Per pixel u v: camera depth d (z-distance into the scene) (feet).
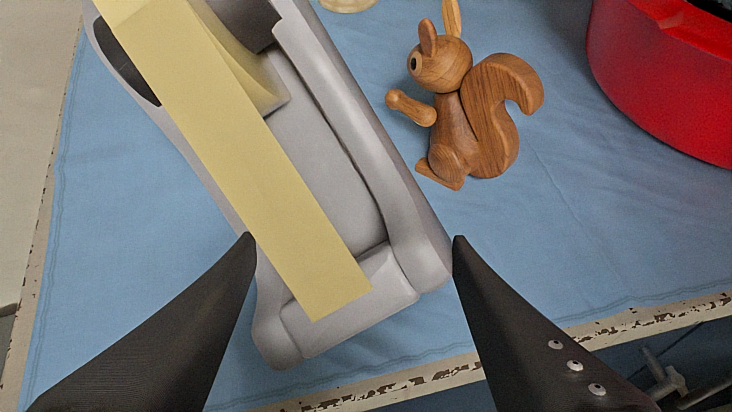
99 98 1.684
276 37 0.449
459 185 1.375
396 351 1.109
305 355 0.420
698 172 1.411
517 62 1.060
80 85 1.730
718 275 1.207
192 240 1.311
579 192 1.377
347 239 0.515
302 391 1.060
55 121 2.421
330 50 0.468
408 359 1.097
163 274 1.247
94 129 1.589
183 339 0.298
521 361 0.291
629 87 1.421
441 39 1.162
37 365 1.112
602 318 1.145
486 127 1.201
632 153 1.463
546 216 1.329
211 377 0.342
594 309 1.159
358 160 0.475
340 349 1.115
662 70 1.286
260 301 0.455
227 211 0.498
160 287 1.224
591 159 1.453
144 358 0.274
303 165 0.517
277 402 1.050
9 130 2.399
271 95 0.441
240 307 0.427
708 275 1.207
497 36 1.848
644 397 0.254
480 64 1.096
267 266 0.487
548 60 1.749
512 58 1.067
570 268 1.229
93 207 1.389
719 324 1.480
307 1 0.538
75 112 1.642
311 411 1.044
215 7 0.414
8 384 1.090
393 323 1.151
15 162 2.556
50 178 1.465
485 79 1.109
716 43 1.052
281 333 0.419
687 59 1.208
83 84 1.733
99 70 1.781
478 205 1.358
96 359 0.273
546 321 0.325
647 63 1.319
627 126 1.534
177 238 1.316
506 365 0.312
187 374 0.292
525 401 0.277
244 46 0.447
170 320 0.314
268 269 0.484
